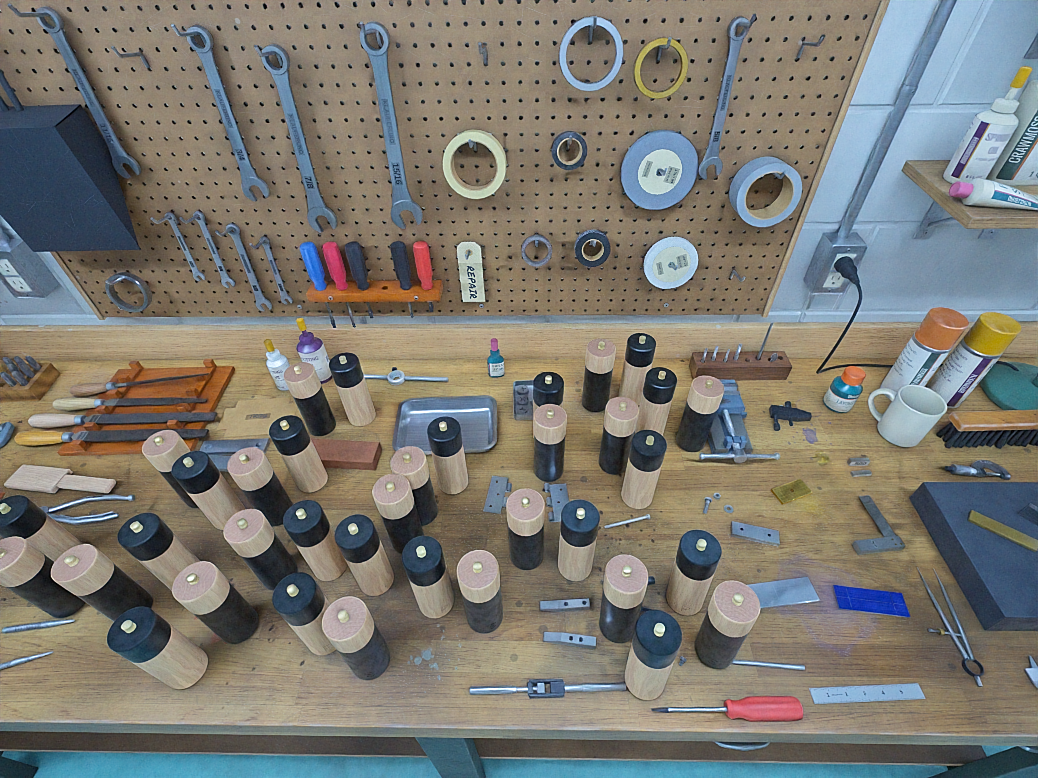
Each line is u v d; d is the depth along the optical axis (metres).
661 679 0.682
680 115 0.872
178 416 1.091
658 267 1.017
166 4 0.753
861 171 0.932
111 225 0.927
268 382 1.190
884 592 0.834
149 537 0.754
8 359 1.162
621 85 0.817
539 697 0.738
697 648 0.767
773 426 1.070
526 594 0.845
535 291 1.089
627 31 0.767
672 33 0.768
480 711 0.732
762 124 0.854
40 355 1.245
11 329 1.194
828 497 0.959
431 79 0.815
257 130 0.873
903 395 1.034
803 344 1.185
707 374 1.154
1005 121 0.772
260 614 0.830
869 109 0.864
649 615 0.662
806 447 1.038
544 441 0.908
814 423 1.080
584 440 1.060
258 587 0.861
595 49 0.784
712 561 0.712
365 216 0.977
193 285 1.091
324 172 0.920
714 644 0.715
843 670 0.760
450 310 1.130
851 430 1.065
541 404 0.964
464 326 1.173
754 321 1.168
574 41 0.777
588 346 1.022
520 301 1.107
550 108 0.842
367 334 1.184
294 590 0.686
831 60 0.791
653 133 0.854
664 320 1.170
